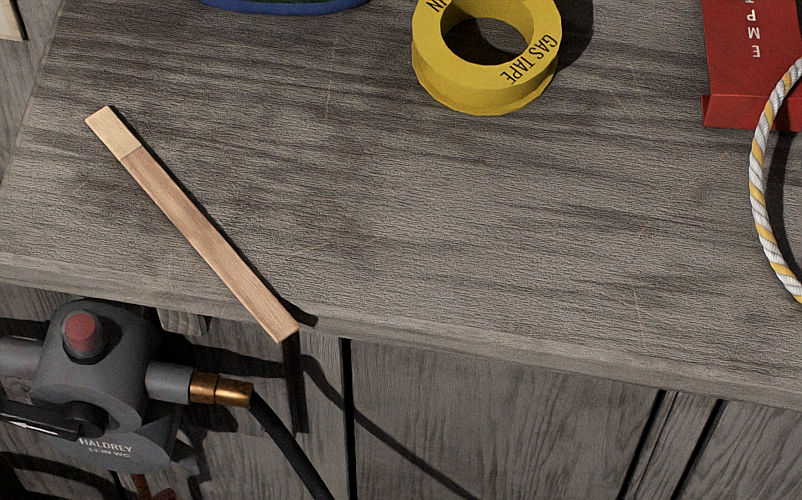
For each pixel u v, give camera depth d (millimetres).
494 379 1035
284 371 1038
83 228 539
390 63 569
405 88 564
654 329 528
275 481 1279
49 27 761
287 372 1048
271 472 1262
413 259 537
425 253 538
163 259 535
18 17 756
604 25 577
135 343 963
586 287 534
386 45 572
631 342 526
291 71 566
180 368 972
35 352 972
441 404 1085
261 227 541
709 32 563
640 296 533
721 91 544
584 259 538
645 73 569
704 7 571
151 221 541
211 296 533
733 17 568
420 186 548
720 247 541
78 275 535
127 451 1042
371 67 568
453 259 537
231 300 532
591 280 535
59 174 547
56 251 535
